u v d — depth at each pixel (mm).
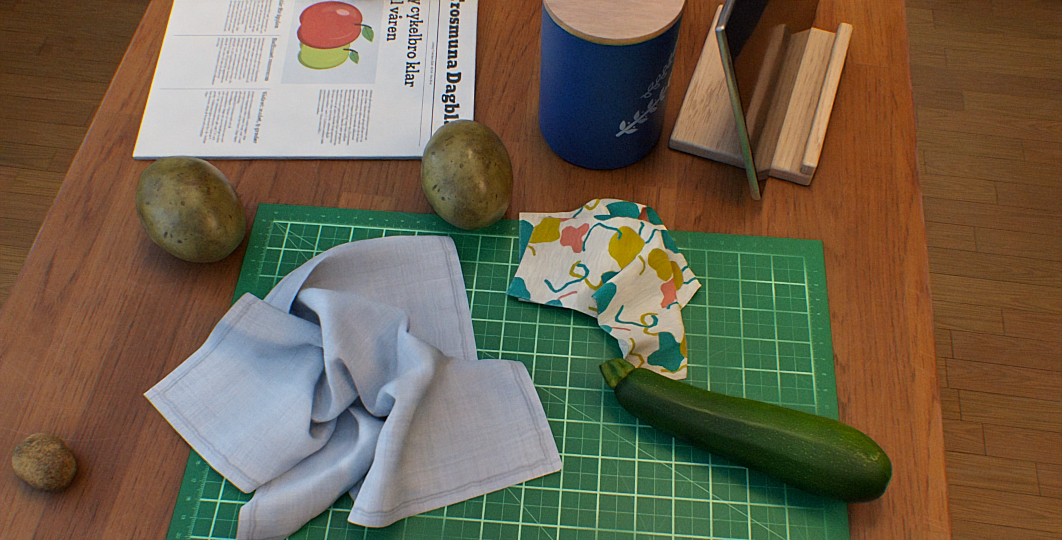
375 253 718
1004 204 2072
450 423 664
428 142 735
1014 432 1802
